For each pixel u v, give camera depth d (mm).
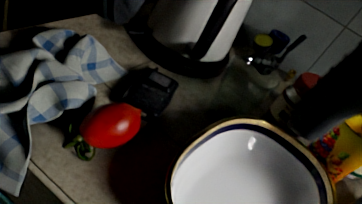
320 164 474
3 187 400
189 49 555
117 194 387
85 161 403
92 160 408
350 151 456
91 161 407
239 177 462
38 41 485
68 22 603
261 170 489
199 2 546
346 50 703
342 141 458
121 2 131
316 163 477
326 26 707
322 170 469
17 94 413
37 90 392
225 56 692
